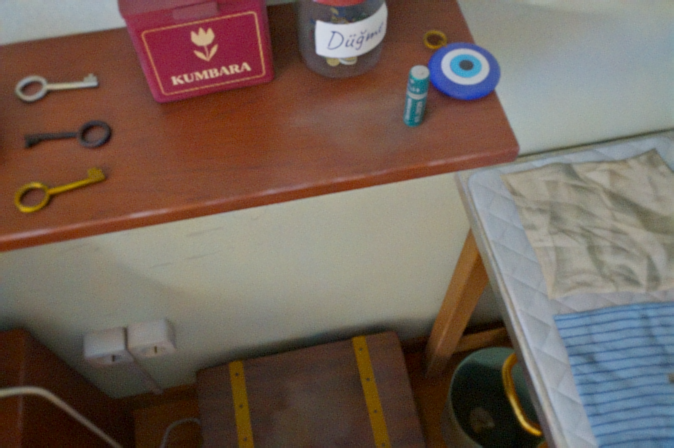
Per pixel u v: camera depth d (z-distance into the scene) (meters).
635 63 0.698
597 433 0.618
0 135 0.457
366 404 1.139
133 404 1.346
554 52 0.653
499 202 0.752
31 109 0.469
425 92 0.428
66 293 0.885
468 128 0.459
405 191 0.835
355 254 0.968
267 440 1.109
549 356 0.659
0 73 0.486
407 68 0.488
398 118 0.464
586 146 0.804
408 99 0.436
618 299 0.691
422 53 0.495
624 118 0.791
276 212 0.814
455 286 1.011
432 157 0.447
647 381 0.645
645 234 0.730
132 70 0.487
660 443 0.614
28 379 0.874
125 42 0.502
